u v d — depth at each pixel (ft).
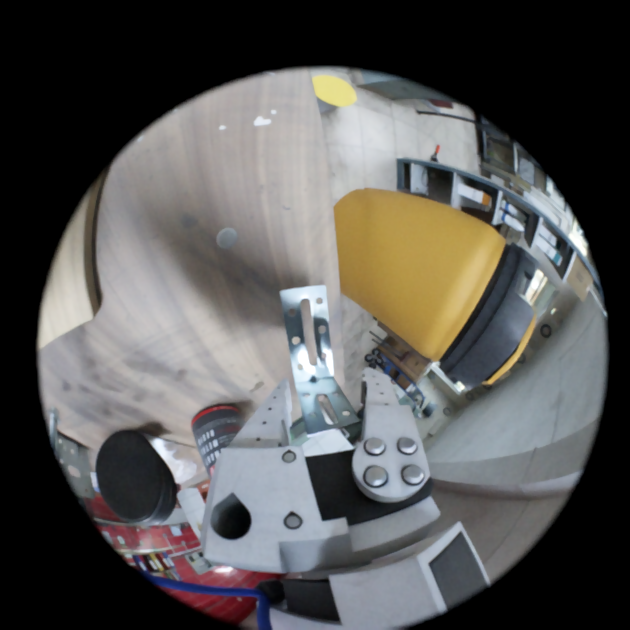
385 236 2.226
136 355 0.274
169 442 0.513
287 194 0.283
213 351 0.450
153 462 0.305
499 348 1.410
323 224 0.394
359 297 3.428
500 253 1.224
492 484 3.416
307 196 0.310
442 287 1.836
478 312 1.614
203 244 0.258
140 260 0.177
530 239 1.282
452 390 20.454
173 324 0.318
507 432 6.277
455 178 1.690
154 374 0.342
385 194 2.274
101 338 0.170
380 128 1.430
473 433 11.066
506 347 1.323
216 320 0.399
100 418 0.209
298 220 0.349
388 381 0.315
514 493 2.105
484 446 7.892
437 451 15.420
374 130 1.479
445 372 2.640
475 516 3.379
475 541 1.937
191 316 0.342
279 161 0.209
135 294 0.207
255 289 0.417
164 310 0.282
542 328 5.863
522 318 1.084
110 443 0.226
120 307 0.189
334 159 1.965
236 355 0.519
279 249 0.380
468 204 2.613
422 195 3.690
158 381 0.362
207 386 0.512
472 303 1.622
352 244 2.714
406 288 2.282
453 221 1.559
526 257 0.952
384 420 0.176
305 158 0.226
